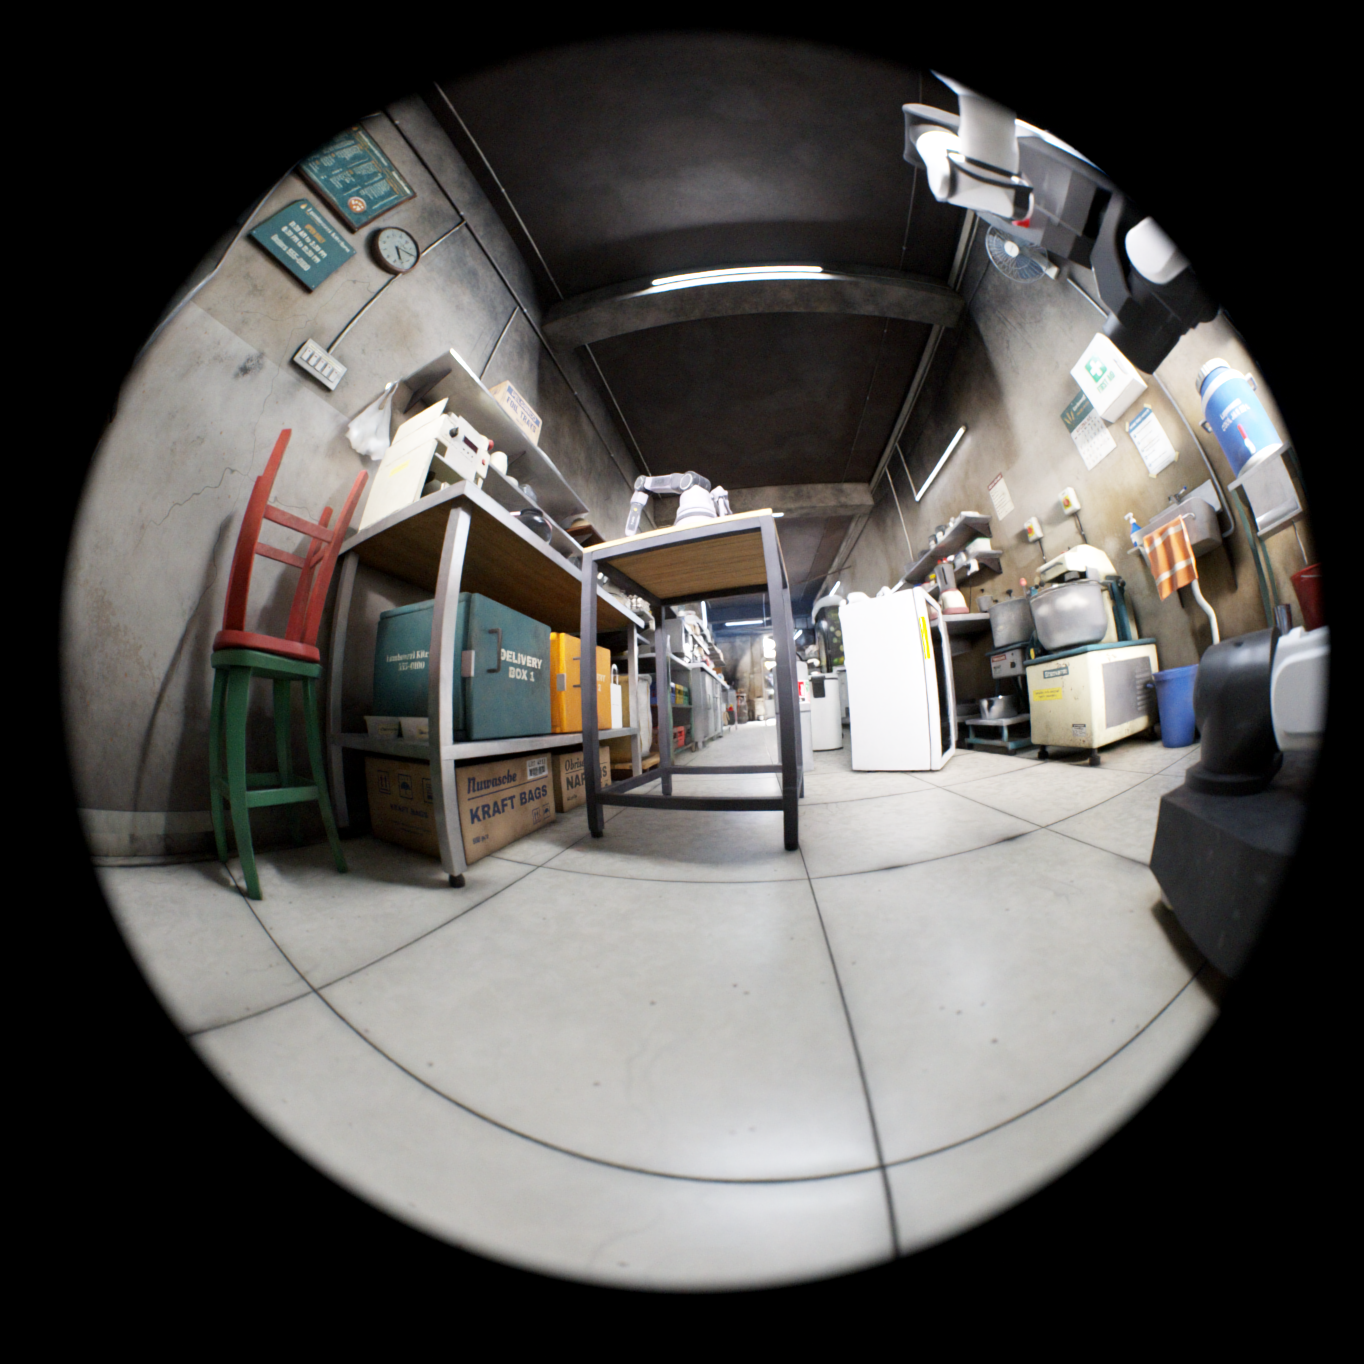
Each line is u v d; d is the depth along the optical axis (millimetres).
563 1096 145
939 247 1026
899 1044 178
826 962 354
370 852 598
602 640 2360
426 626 772
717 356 2543
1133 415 512
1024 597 1485
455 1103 96
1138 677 724
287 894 283
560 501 1958
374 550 786
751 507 4704
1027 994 159
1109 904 199
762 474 4436
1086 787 629
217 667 300
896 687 1552
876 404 2985
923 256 1167
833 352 2393
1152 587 710
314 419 532
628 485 3814
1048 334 769
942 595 2095
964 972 247
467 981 286
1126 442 629
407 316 724
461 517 664
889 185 646
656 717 3555
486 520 781
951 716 1677
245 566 310
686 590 1509
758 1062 199
